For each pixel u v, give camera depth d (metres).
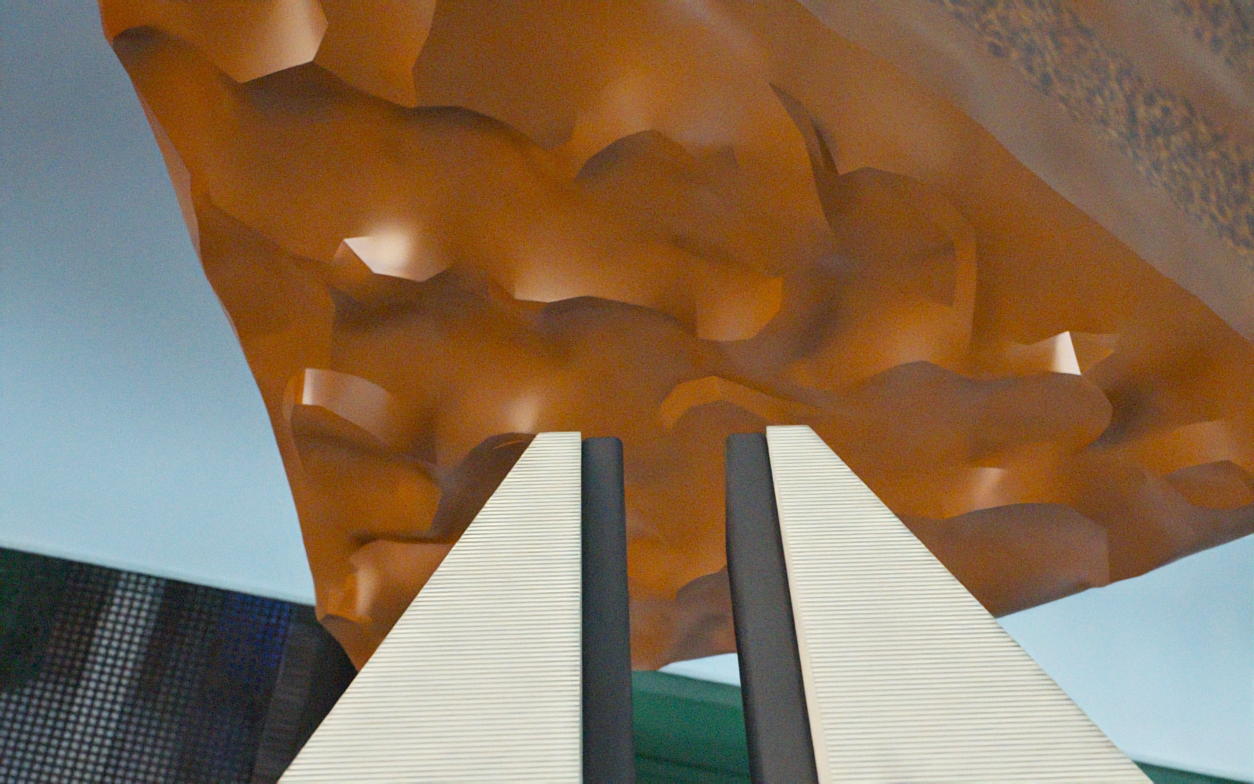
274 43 0.118
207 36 0.118
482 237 0.131
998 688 0.083
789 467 0.101
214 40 0.118
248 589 0.298
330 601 0.165
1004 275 0.131
